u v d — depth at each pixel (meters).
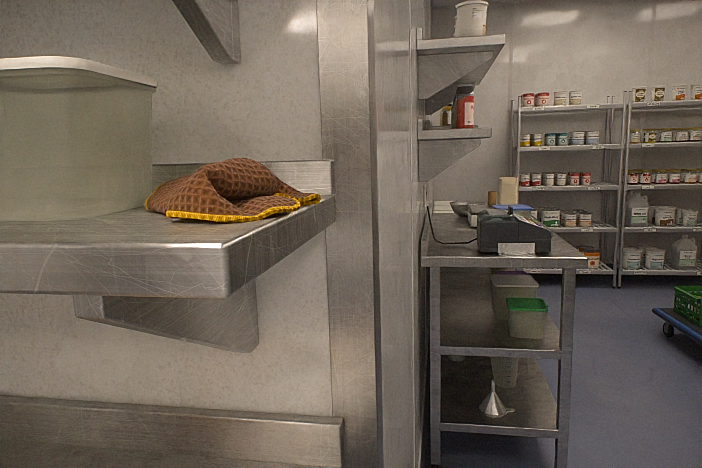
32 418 0.712
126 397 0.705
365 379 0.633
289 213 0.424
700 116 4.545
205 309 0.501
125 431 0.688
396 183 0.962
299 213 0.446
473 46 1.723
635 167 4.711
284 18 0.579
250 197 0.430
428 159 1.916
